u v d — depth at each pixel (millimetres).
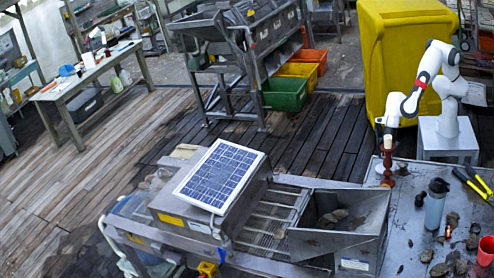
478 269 1224
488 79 4051
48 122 4892
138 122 5113
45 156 4991
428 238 1450
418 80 1692
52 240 3412
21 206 4052
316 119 4158
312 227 1559
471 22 5002
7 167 5053
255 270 1704
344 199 1526
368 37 3177
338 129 3909
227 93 4131
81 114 4916
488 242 1244
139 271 2238
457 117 2279
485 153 3008
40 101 4728
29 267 3136
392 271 1375
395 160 1918
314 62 4886
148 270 2510
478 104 3561
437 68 1700
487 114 3473
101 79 7182
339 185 1871
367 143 3592
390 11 2821
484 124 3353
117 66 5955
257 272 1707
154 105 5453
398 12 2795
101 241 3270
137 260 2213
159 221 1835
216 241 1691
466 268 1239
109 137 4955
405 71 3100
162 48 7527
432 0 2949
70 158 4741
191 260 1874
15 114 7081
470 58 4355
